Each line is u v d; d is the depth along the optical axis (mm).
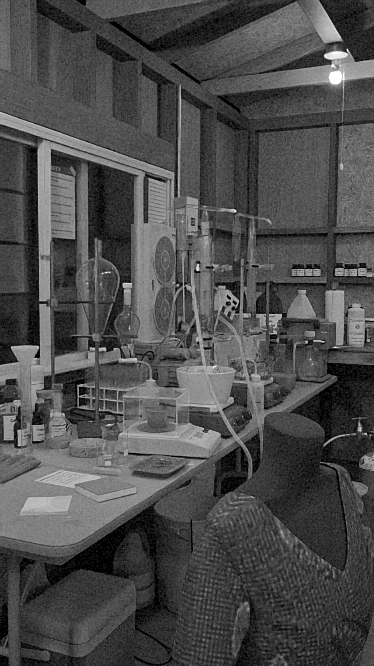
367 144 4195
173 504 2642
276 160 4444
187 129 3724
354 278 4203
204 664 943
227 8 3128
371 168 4196
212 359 2321
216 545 999
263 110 4455
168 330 3331
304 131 4353
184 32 3253
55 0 2419
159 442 1820
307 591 1027
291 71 3642
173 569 2415
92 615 1869
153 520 2688
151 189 3209
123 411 2424
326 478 1177
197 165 3872
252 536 1014
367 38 3880
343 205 4285
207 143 3874
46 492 1518
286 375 2833
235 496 1060
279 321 3250
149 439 1826
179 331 3529
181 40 3283
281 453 1098
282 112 4403
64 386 2725
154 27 3132
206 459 1805
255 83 3730
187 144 3732
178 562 2402
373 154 4185
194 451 1801
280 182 4444
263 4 3102
